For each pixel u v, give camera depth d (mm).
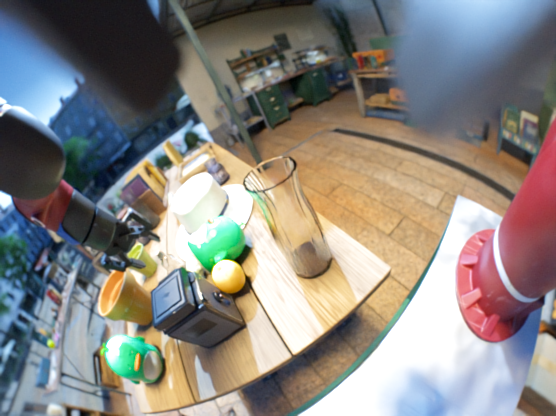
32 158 52
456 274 183
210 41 2460
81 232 183
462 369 87
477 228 206
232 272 301
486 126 945
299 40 3178
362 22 2976
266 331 267
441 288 191
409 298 642
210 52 2591
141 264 334
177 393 206
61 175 102
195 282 244
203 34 2311
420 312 187
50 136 74
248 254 404
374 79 2145
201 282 256
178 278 228
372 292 260
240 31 2580
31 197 63
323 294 278
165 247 566
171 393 206
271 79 3196
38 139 56
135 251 491
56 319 614
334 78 3519
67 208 156
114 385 696
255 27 2643
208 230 350
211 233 345
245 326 285
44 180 75
